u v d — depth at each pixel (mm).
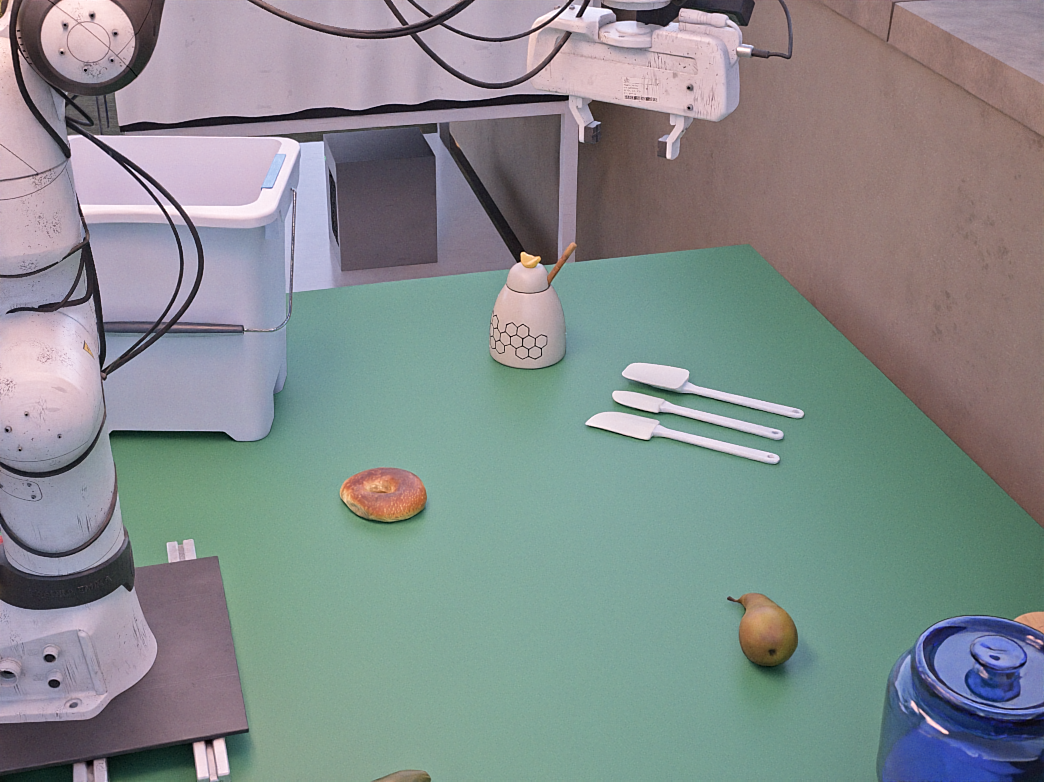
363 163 3780
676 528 1791
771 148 2685
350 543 1756
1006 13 2091
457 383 2102
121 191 2014
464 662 1568
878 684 1544
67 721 1428
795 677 1552
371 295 2351
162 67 3042
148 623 1561
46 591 1397
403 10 3124
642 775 1424
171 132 3152
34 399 1235
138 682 1479
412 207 3869
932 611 1653
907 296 2250
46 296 1335
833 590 1685
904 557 1743
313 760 1438
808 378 2125
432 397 2066
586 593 1676
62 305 1294
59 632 1412
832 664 1571
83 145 1984
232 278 1821
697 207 3088
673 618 1637
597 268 2450
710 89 1325
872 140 2304
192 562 1657
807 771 1431
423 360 2161
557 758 1443
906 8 2117
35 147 1216
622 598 1668
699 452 1945
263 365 1907
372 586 1683
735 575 1708
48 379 1242
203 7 3017
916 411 2045
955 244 2097
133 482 1868
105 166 1998
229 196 2016
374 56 3146
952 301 2122
